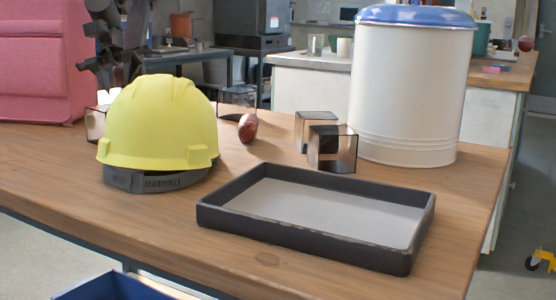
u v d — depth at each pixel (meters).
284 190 0.809
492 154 1.091
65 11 1.084
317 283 0.558
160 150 0.782
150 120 0.781
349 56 2.656
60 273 2.120
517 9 5.583
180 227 0.680
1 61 1.110
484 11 2.814
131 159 0.779
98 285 1.485
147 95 0.800
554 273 2.262
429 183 0.893
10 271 2.096
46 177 0.842
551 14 5.634
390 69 0.937
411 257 0.571
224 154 1.010
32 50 1.100
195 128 0.815
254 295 0.570
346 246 0.594
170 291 1.686
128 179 0.786
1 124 1.166
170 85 0.825
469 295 2.088
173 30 4.277
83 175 0.859
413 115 0.945
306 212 0.727
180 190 0.811
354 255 0.592
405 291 0.550
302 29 6.443
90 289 1.460
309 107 2.513
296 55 2.596
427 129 0.953
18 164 0.898
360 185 0.796
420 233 0.618
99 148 0.819
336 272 0.583
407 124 0.951
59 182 0.822
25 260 2.200
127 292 1.501
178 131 0.793
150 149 0.779
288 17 5.239
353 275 0.578
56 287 2.013
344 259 0.599
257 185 0.826
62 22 1.088
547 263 2.360
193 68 4.966
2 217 2.608
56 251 2.302
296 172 0.840
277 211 0.726
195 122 0.817
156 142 0.780
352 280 0.567
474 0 5.378
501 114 2.079
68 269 2.156
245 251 0.622
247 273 0.572
